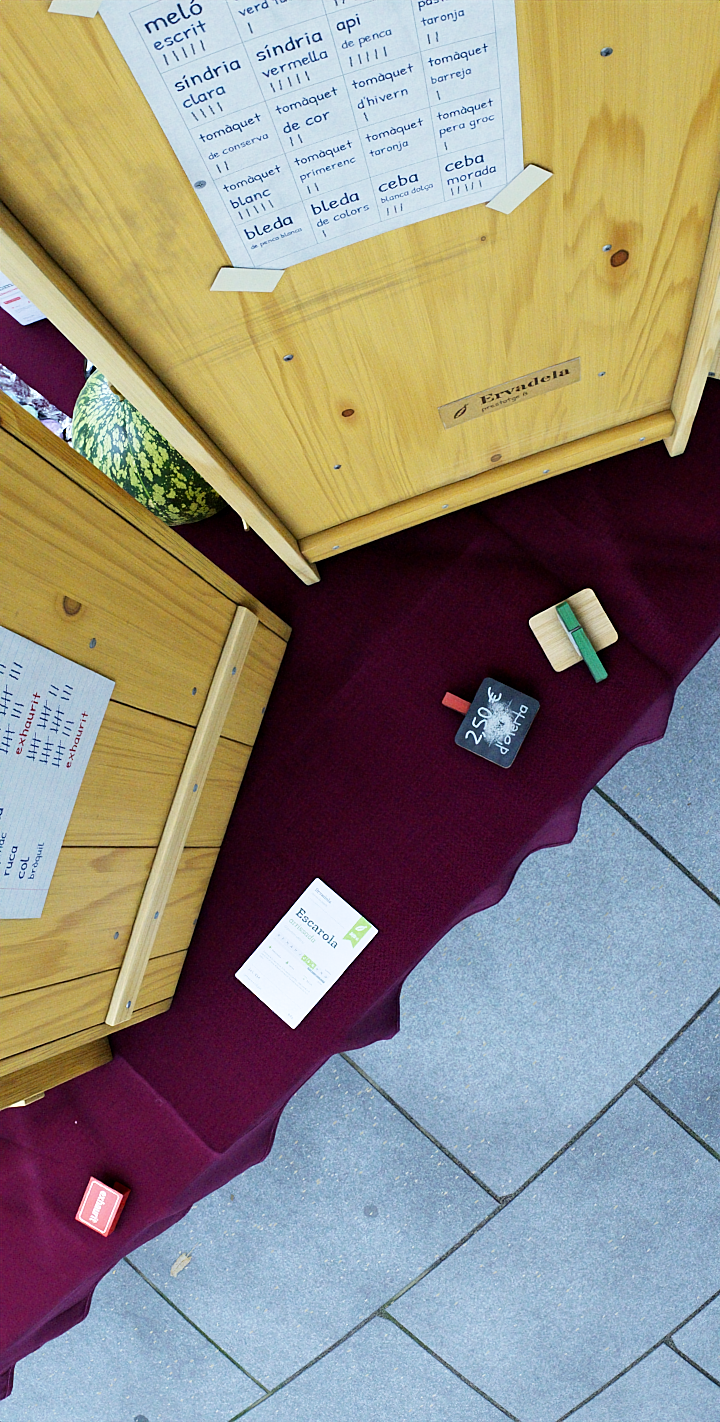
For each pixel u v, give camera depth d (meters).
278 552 0.753
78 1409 1.539
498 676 0.808
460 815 0.801
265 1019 0.814
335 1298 1.476
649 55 0.334
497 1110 1.466
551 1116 1.446
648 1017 1.435
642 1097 1.420
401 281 0.474
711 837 1.449
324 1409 1.450
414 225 0.428
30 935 0.548
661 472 0.799
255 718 0.826
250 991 0.820
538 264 0.489
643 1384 1.344
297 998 0.807
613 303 0.550
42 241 0.360
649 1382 1.342
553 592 0.806
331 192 0.388
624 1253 1.389
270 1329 1.490
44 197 0.335
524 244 0.467
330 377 0.552
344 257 0.440
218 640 0.696
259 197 0.378
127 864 0.657
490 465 0.754
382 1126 1.500
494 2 0.291
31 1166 0.843
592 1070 1.443
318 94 0.324
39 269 0.355
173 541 0.579
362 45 0.302
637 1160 1.407
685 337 0.618
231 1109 0.811
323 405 0.583
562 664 0.794
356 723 0.829
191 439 0.538
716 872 1.440
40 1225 0.835
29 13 0.242
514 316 0.539
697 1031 1.415
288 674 0.847
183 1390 1.505
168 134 0.323
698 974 1.427
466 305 0.514
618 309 0.559
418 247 0.447
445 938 1.518
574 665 0.796
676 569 0.787
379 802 0.817
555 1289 1.404
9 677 0.452
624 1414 1.341
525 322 0.549
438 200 0.412
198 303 0.442
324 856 0.821
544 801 0.788
